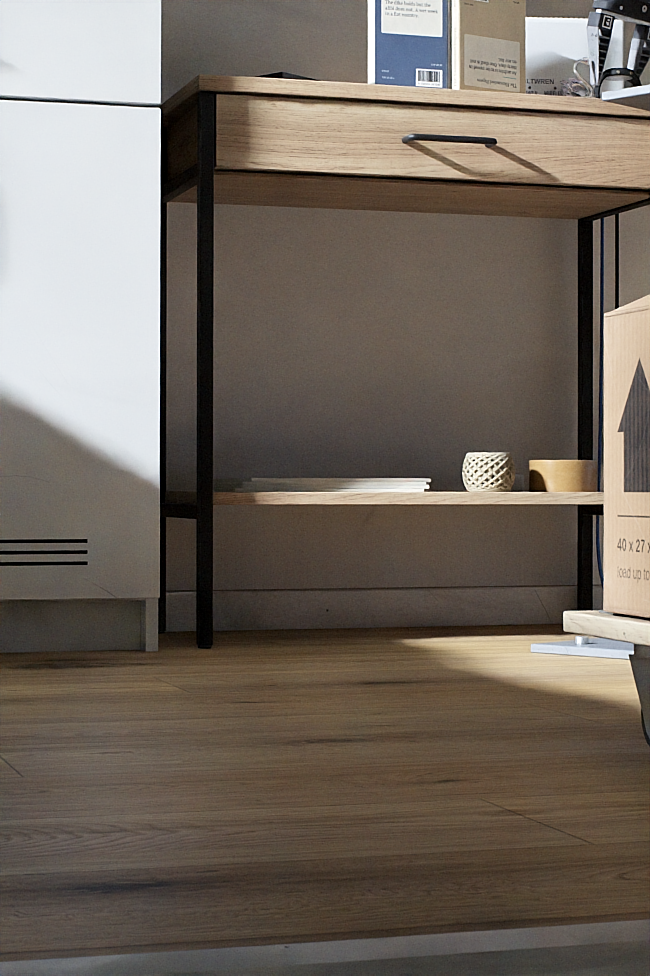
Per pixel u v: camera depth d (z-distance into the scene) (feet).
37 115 9.024
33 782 5.174
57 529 9.050
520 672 8.236
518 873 3.972
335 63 10.745
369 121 9.635
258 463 10.624
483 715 6.701
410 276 10.864
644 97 9.110
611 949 3.317
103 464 9.109
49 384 9.040
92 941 3.372
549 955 3.276
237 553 10.591
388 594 10.787
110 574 9.118
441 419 10.915
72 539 9.068
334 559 10.742
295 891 3.795
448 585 10.926
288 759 5.623
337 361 10.747
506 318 11.022
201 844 4.290
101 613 9.273
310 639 9.979
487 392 10.990
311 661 8.740
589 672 8.236
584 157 9.952
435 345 10.905
